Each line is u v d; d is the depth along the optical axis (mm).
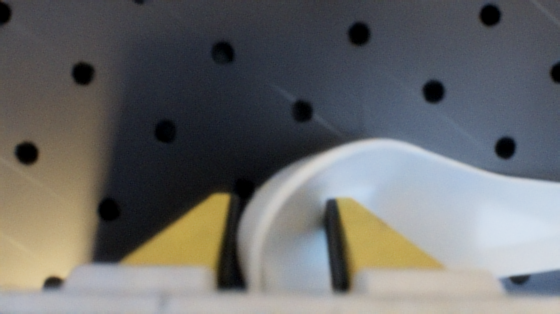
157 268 65
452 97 112
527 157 114
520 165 114
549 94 113
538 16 112
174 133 121
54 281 116
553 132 114
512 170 114
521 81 113
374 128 111
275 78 109
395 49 110
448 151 113
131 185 109
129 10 106
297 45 109
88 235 109
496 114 113
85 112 107
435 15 110
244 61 108
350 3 109
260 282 70
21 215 108
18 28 105
